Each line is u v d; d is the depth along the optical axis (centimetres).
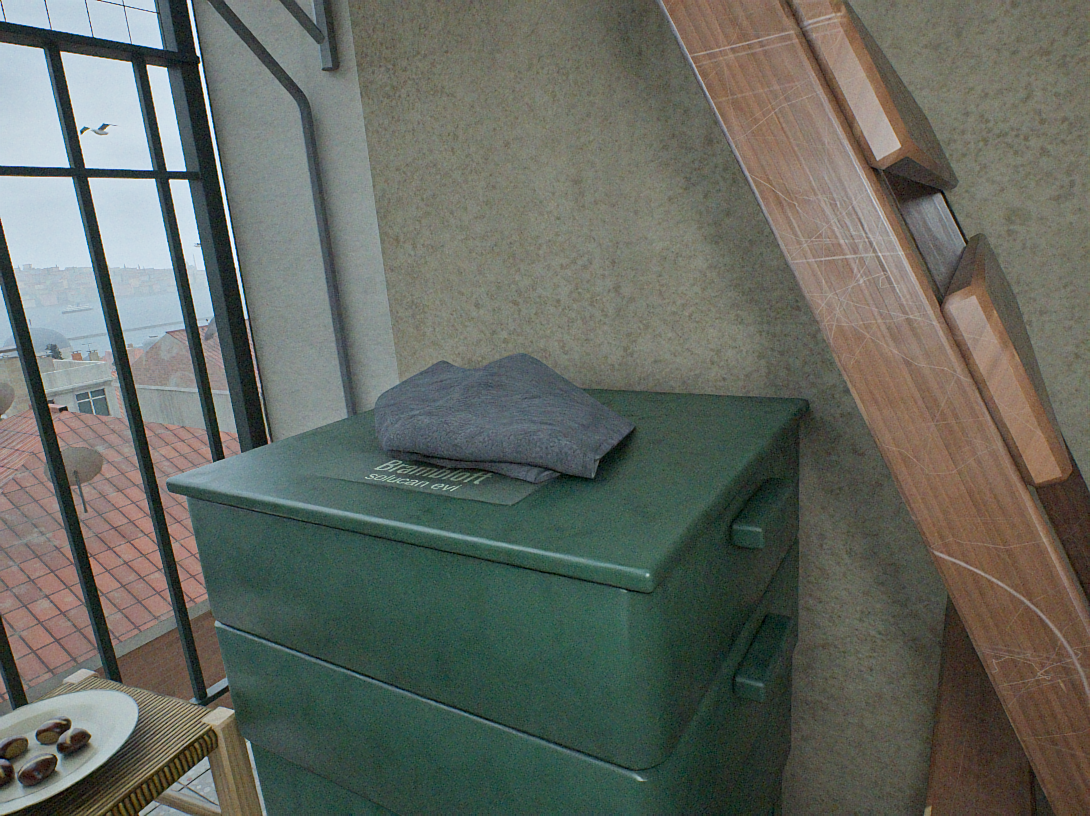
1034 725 20.7
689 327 71.5
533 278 79.7
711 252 68.3
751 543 46.7
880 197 19.5
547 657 40.6
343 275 95.3
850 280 20.3
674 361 73.3
